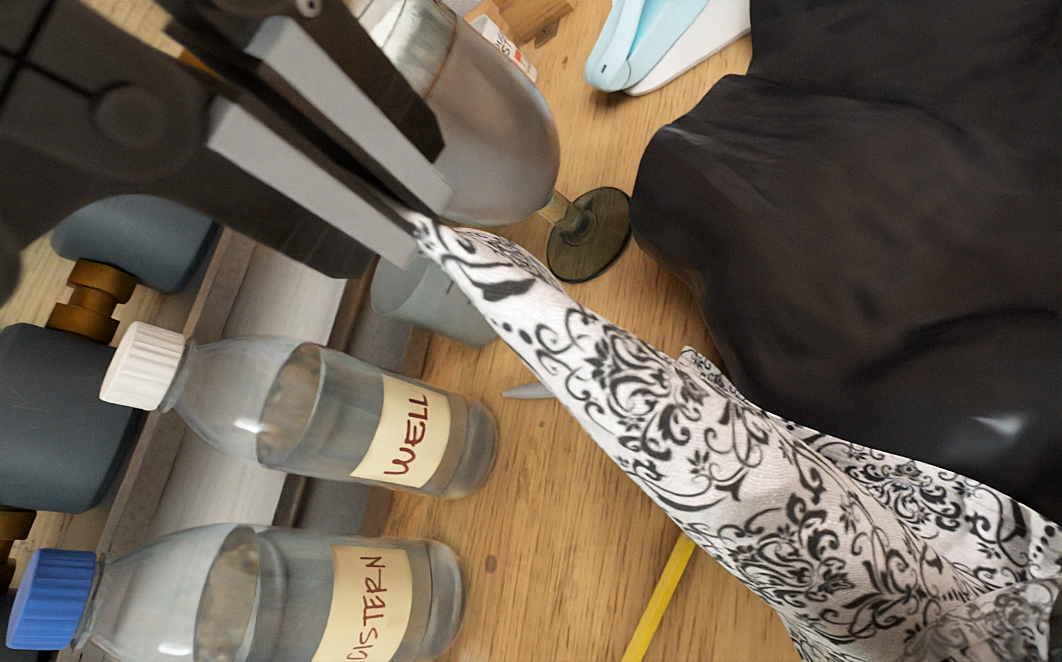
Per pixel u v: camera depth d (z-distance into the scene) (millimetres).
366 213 68
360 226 68
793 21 244
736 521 96
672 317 252
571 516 252
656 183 204
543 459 278
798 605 106
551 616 240
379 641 235
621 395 86
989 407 142
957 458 150
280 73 51
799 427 173
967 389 144
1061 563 125
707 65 295
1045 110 167
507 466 294
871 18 217
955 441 149
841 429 165
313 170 59
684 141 206
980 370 143
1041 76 168
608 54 310
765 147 201
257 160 53
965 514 148
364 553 245
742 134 213
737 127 219
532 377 306
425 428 262
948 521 151
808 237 180
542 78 421
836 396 164
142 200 297
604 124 342
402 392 260
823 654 144
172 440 389
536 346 84
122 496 267
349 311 503
